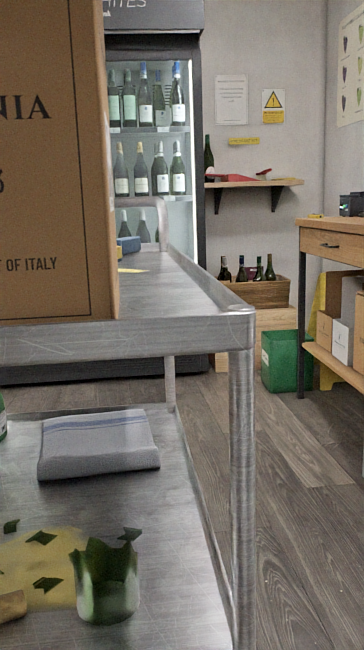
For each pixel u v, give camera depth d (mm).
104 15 2648
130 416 1198
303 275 2705
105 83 528
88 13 406
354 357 2316
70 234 440
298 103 3497
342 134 3274
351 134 3150
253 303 3274
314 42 3427
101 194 435
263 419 2601
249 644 517
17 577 725
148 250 1198
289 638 1307
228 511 1849
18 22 403
